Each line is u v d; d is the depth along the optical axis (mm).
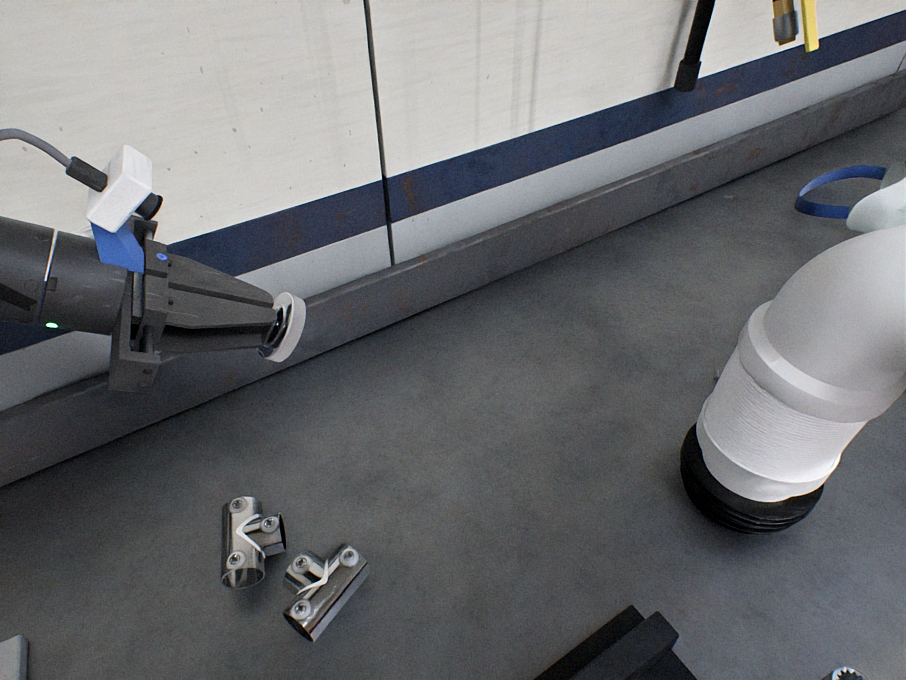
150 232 432
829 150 1124
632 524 576
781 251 897
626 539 565
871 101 1154
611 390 701
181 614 521
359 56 590
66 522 587
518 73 705
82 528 582
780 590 530
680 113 910
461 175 745
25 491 614
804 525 575
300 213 652
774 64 969
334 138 624
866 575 540
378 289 739
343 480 615
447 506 592
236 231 623
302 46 556
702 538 565
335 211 674
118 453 645
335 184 655
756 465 504
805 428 457
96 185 326
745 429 492
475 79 677
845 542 562
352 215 690
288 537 570
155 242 407
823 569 544
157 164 546
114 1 465
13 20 441
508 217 834
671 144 941
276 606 524
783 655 492
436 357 744
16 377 588
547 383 710
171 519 587
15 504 603
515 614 516
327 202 662
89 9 460
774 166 1085
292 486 611
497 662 489
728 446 515
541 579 538
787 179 1051
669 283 846
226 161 577
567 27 706
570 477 615
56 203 521
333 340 746
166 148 542
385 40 595
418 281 769
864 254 394
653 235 933
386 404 689
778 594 527
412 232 754
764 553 554
